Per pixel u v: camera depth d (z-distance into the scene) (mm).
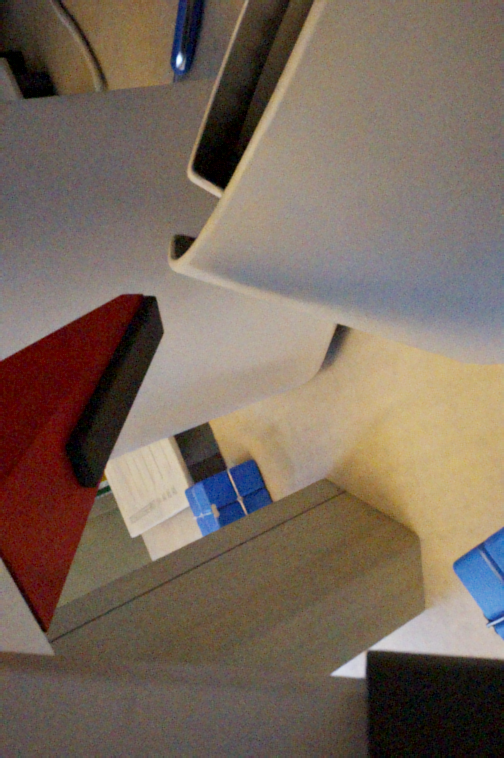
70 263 175
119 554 1542
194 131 219
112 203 186
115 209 185
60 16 420
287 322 231
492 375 209
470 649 268
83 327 83
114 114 217
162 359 206
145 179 196
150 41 337
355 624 264
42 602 63
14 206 177
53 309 174
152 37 334
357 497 306
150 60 344
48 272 172
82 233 179
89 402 73
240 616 243
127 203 188
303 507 305
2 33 578
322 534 283
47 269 172
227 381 239
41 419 64
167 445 431
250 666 237
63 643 244
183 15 284
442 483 248
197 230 193
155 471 479
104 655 235
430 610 284
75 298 176
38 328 173
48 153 196
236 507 383
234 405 257
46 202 181
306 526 290
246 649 234
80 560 1507
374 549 268
